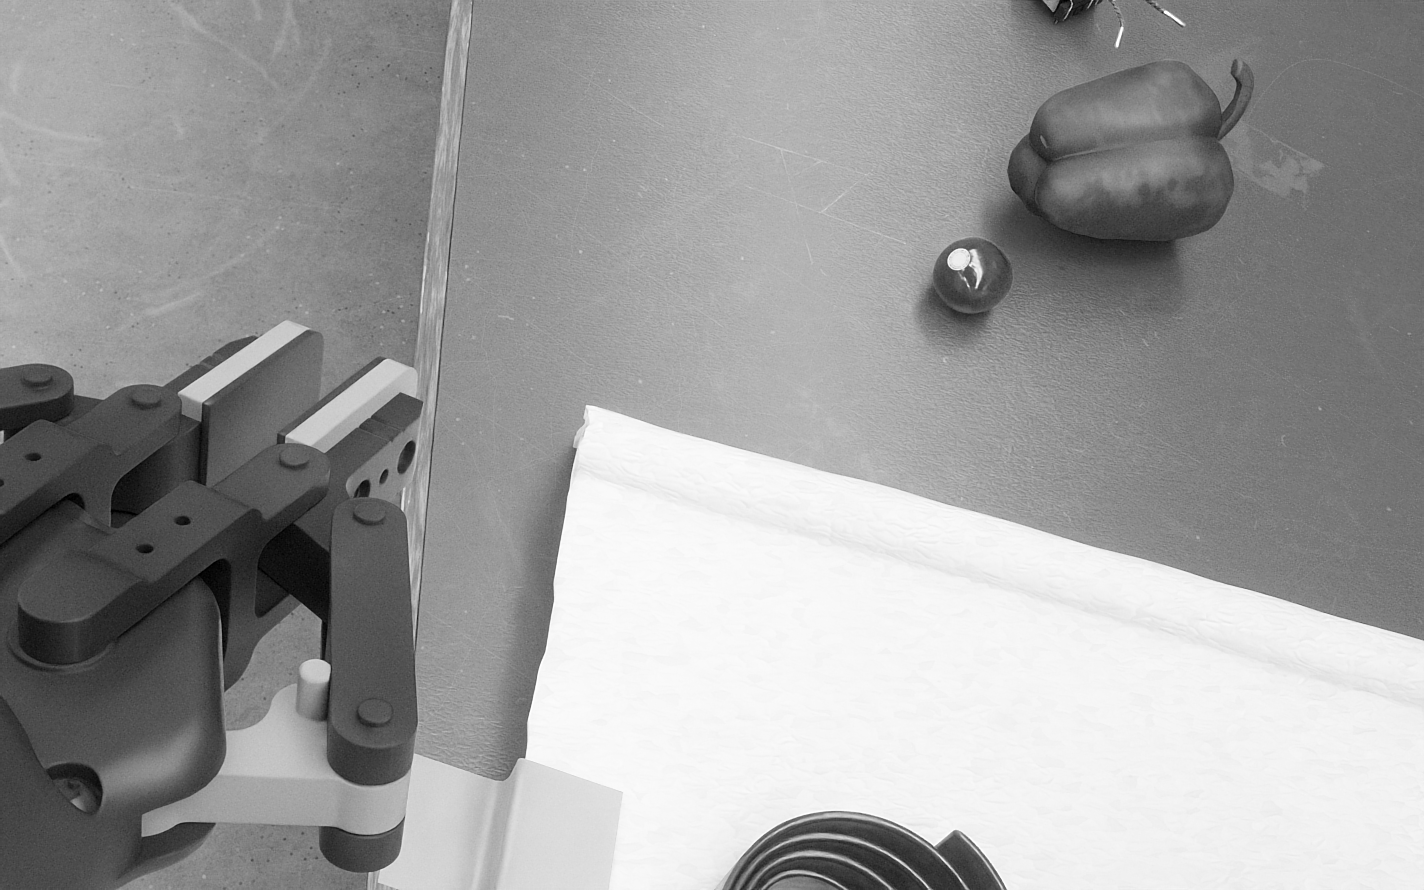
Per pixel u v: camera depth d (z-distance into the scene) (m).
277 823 0.249
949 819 0.621
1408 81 0.876
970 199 0.787
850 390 0.731
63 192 1.556
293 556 0.293
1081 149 0.740
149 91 1.620
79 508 0.277
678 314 0.731
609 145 0.762
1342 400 0.779
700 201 0.759
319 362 0.341
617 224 0.745
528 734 0.607
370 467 0.311
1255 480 0.751
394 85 1.675
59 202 1.551
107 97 1.609
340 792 0.248
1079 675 0.656
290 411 0.337
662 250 0.744
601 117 0.768
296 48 1.673
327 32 1.688
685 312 0.732
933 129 0.801
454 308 0.712
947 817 0.621
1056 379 0.753
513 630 0.657
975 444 0.731
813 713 0.629
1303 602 0.728
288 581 0.296
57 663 0.244
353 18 1.701
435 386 0.695
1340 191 0.834
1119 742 0.646
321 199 1.604
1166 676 0.664
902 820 0.617
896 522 0.655
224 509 0.273
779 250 0.755
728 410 0.716
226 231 1.571
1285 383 0.777
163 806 0.242
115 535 0.262
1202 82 0.748
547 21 0.786
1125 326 0.773
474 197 0.737
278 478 0.291
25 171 1.558
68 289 1.515
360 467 0.307
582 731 0.609
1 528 0.262
